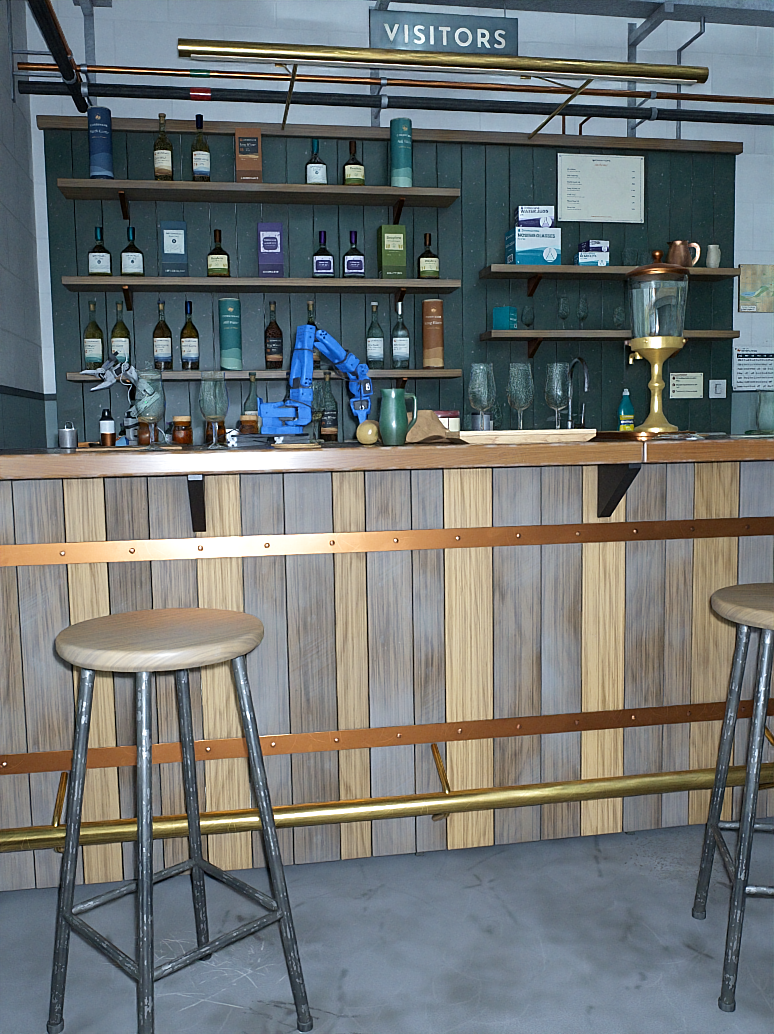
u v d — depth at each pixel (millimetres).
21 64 3535
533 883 1970
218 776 1984
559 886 1955
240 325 3855
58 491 1869
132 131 3812
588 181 4162
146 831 1309
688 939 1743
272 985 1623
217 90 3661
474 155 4075
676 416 4356
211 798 1986
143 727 1315
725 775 1747
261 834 2011
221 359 3851
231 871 2047
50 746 1915
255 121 3919
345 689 2014
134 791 1956
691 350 4338
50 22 2970
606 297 4242
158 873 1607
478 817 2094
